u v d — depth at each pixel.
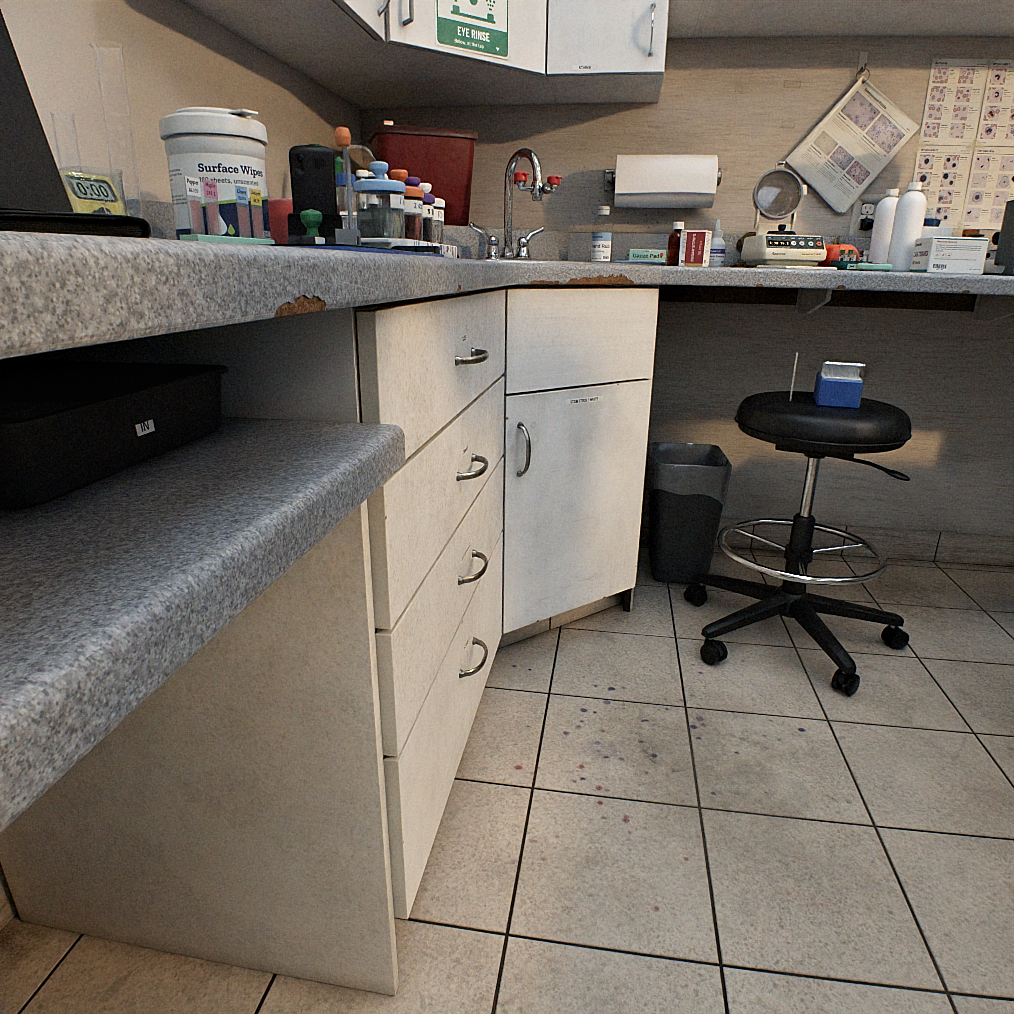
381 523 0.670
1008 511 2.141
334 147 1.897
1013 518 2.145
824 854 1.091
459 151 1.799
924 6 1.568
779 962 0.914
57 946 0.915
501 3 1.544
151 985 0.869
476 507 1.133
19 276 0.210
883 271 1.427
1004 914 0.978
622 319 1.483
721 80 1.884
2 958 0.894
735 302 2.044
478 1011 0.850
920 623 1.828
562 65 1.655
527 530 1.489
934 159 1.860
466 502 1.049
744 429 1.561
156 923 0.896
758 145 1.922
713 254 1.936
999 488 2.122
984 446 2.089
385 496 0.663
